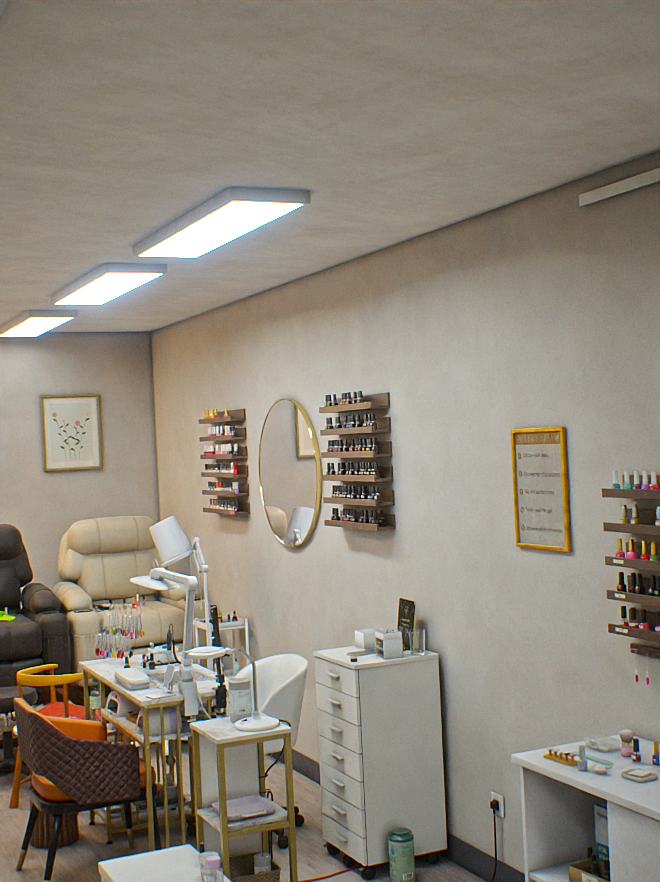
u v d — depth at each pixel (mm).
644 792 3368
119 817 5617
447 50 2686
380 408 5543
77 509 8562
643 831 3274
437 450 5102
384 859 4985
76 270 5674
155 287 6406
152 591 8045
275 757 6930
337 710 5115
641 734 3970
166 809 4962
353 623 5924
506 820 4740
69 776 4896
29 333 8098
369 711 4969
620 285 3966
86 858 5391
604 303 4045
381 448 5544
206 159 3599
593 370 4115
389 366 5462
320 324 6121
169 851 4397
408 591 5393
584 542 4203
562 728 4371
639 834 3290
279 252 5426
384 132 3381
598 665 4162
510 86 2989
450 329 4962
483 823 4898
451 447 4996
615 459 4029
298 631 6556
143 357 8791
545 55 2755
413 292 5230
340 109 3124
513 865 4708
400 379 5373
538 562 4463
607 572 4094
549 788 3873
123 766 4993
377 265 5525
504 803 4747
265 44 2587
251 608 7193
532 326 4431
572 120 3348
